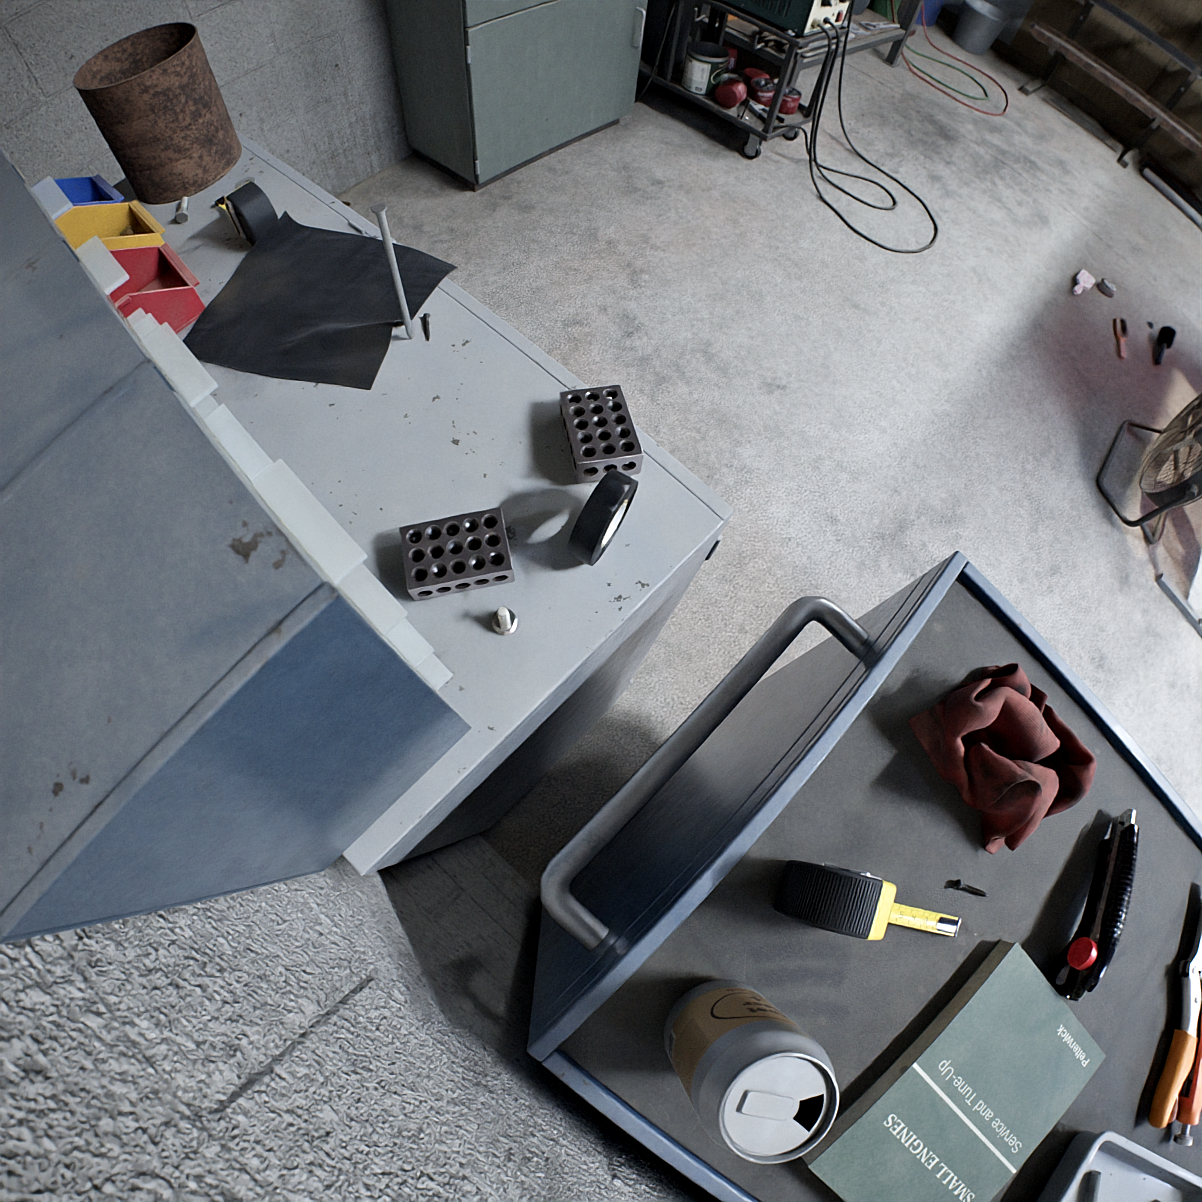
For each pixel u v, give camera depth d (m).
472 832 0.939
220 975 0.209
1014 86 2.619
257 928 0.266
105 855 0.143
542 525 0.490
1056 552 1.582
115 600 0.153
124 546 0.158
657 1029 0.331
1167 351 1.967
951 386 1.727
